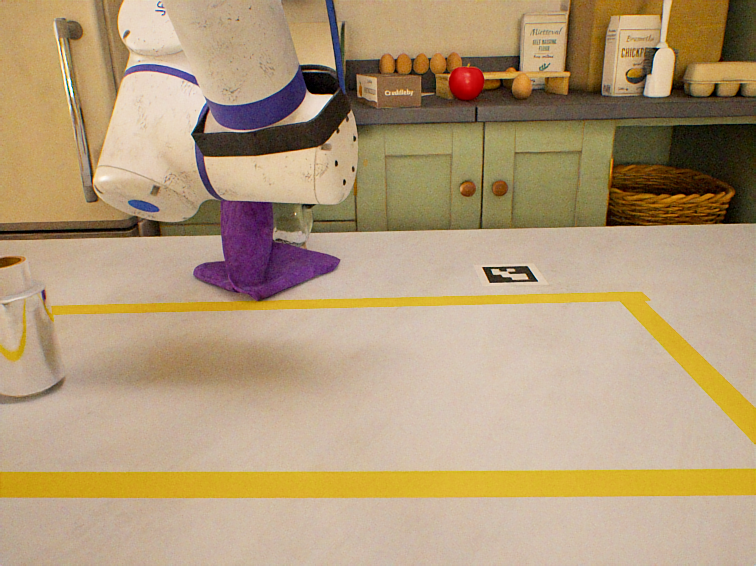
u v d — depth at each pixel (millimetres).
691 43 1561
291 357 719
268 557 436
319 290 915
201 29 460
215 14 451
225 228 929
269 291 883
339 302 870
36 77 1226
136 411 618
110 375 689
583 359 697
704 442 547
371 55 1843
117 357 729
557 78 1531
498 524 461
